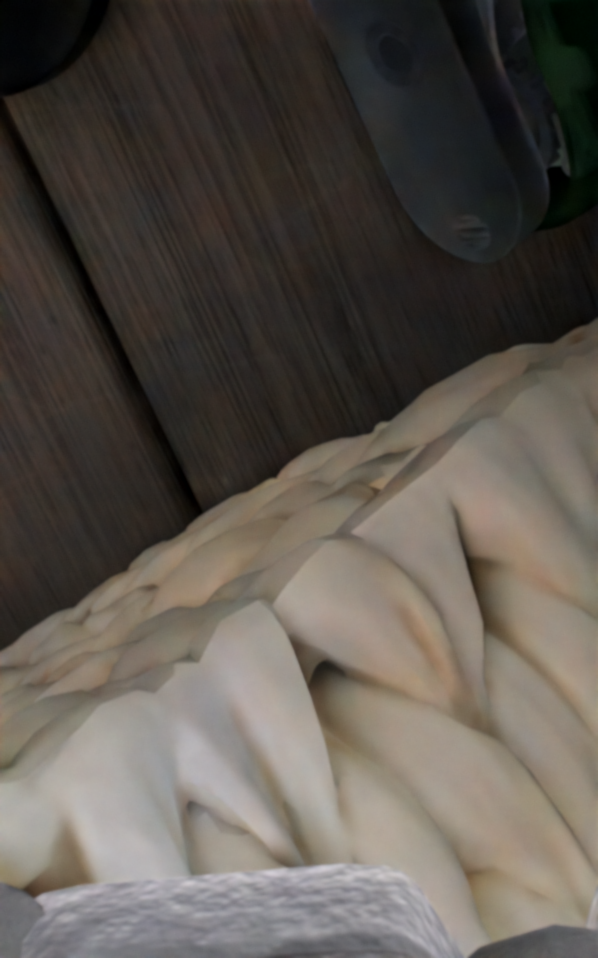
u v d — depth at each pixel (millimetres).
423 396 269
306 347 316
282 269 309
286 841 207
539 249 272
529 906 219
